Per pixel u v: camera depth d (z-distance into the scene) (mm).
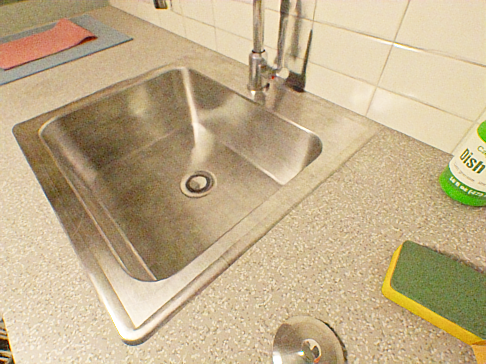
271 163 617
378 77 447
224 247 337
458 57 354
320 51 502
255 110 566
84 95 618
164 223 567
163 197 615
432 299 256
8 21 961
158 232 553
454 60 359
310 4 467
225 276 314
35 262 340
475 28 327
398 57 408
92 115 607
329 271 311
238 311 288
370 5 398
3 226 380
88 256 337
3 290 318
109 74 683
